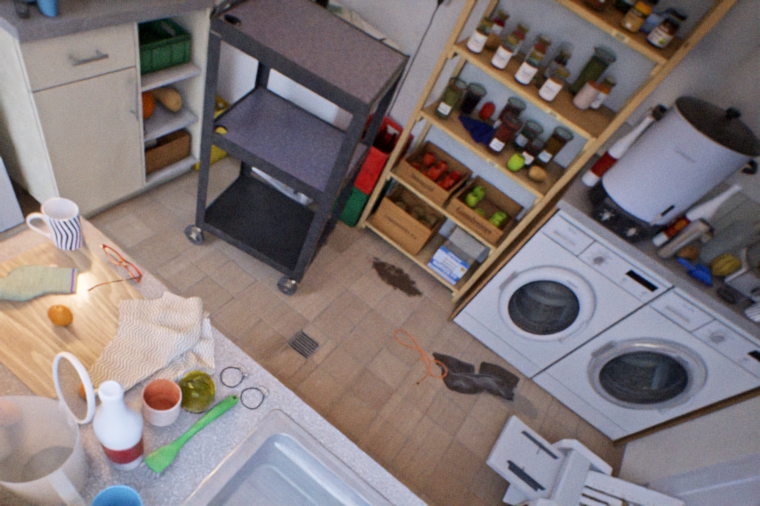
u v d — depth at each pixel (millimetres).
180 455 879
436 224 2862
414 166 2419
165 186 2560
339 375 2224
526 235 2104
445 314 2674
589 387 2383
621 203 1779
